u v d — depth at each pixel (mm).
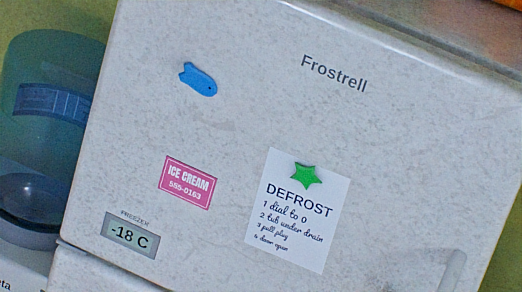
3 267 2555
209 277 2091
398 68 1887
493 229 1924
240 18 1934
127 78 2020
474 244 1939
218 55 1963
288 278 2049
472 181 1908
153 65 2000
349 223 1988
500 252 2642
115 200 2097
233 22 1939
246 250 2055
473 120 1878
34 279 2542
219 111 1992
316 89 1934
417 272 1981
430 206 1940
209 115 1999
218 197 2040
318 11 1898
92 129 2067
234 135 1998
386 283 2002
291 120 1962
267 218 2026
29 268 2548
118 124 2051
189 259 2091
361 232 1987
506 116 1862
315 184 1983
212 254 2076
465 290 1967
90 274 2156
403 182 1941
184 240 2083
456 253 1944
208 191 2040
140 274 2129
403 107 1903
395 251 1980
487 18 2041
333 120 1942
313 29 1906
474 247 1941
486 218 1920
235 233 2051
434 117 1894
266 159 1994
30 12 2782
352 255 2004
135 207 2090
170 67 1993
